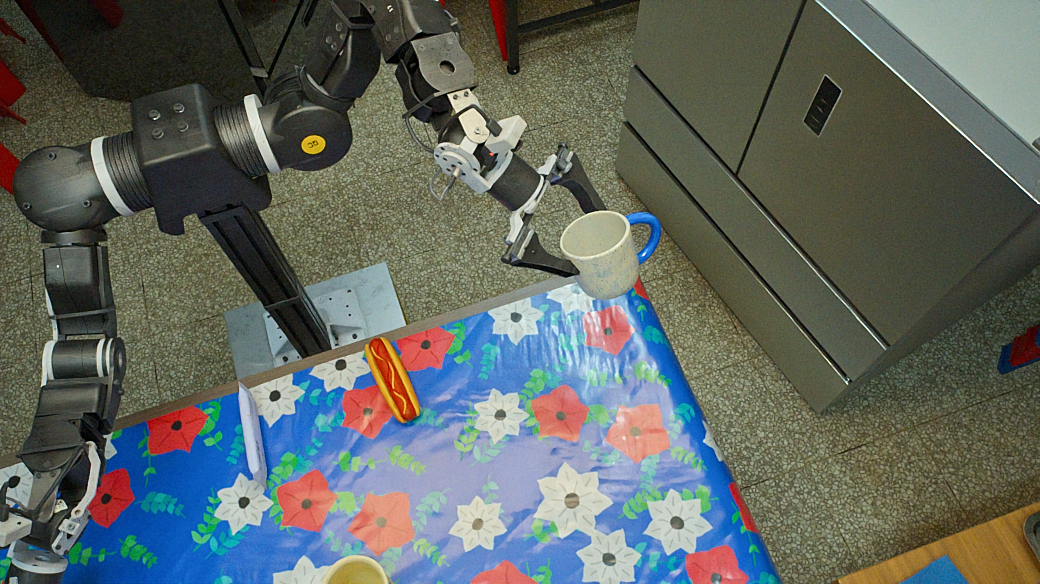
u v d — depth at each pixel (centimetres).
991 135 118.7
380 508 115.6
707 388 208.2
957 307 176.2
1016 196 115.6
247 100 98.9
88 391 96.0
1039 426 201.6
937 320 174.4
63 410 94.2
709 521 113.2
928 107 121.7
